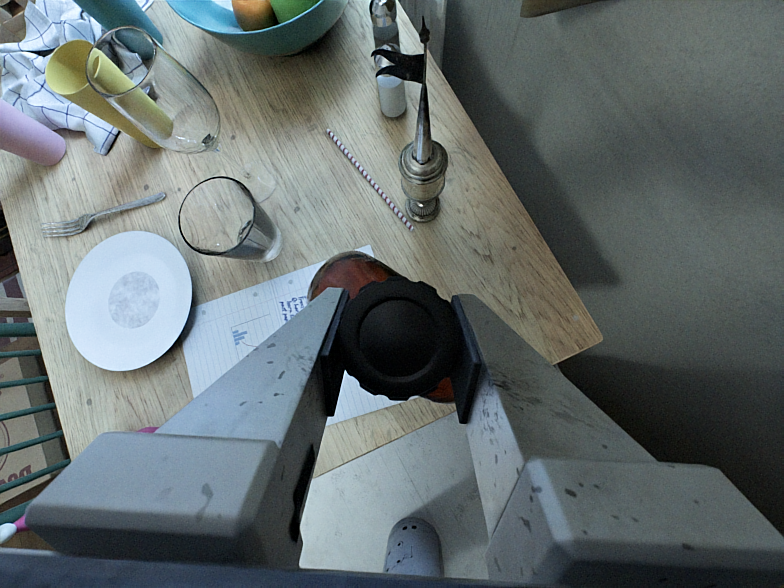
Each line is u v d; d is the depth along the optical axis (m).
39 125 0.442
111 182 0.457
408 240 0.390
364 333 0.073
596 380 0.705
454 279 0.377
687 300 0.378
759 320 0.310
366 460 0.521
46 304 0.444
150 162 0.453
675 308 0.401
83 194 0.460
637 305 0.464
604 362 0.634
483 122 0.635
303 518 0.521
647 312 0.452
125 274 0.425
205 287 0.416
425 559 0.412
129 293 0.421
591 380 0.729
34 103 0.461
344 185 0.411
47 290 0.447
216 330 0.405
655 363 0.488
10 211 0.473
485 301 0.369
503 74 0.503
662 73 0.288
